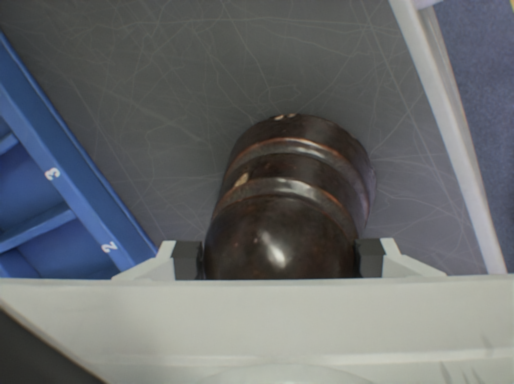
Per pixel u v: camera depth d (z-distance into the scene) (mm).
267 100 233
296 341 126
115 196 277
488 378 113
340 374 96
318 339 126
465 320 131
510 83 1113
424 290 145
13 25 238
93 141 265
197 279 195
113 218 270
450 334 126
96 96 250
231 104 238
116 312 139
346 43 211
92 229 265
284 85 227
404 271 177
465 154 229
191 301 143
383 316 134
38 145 243
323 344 124
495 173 1237
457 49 1102
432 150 228
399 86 216
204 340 127
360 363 121
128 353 122
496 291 142
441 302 139
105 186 273
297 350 123
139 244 280
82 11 228
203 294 147
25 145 245
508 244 1334
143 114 250
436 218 246
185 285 152
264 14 212
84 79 246
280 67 223
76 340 127
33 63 247
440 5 1061
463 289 144
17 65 244
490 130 1183
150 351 123
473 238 247
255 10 212
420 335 126
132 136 258
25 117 238
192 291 148
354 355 120
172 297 145
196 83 236
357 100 224
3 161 279
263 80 228
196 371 120
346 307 139
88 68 243
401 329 129
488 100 1146
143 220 286
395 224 253
